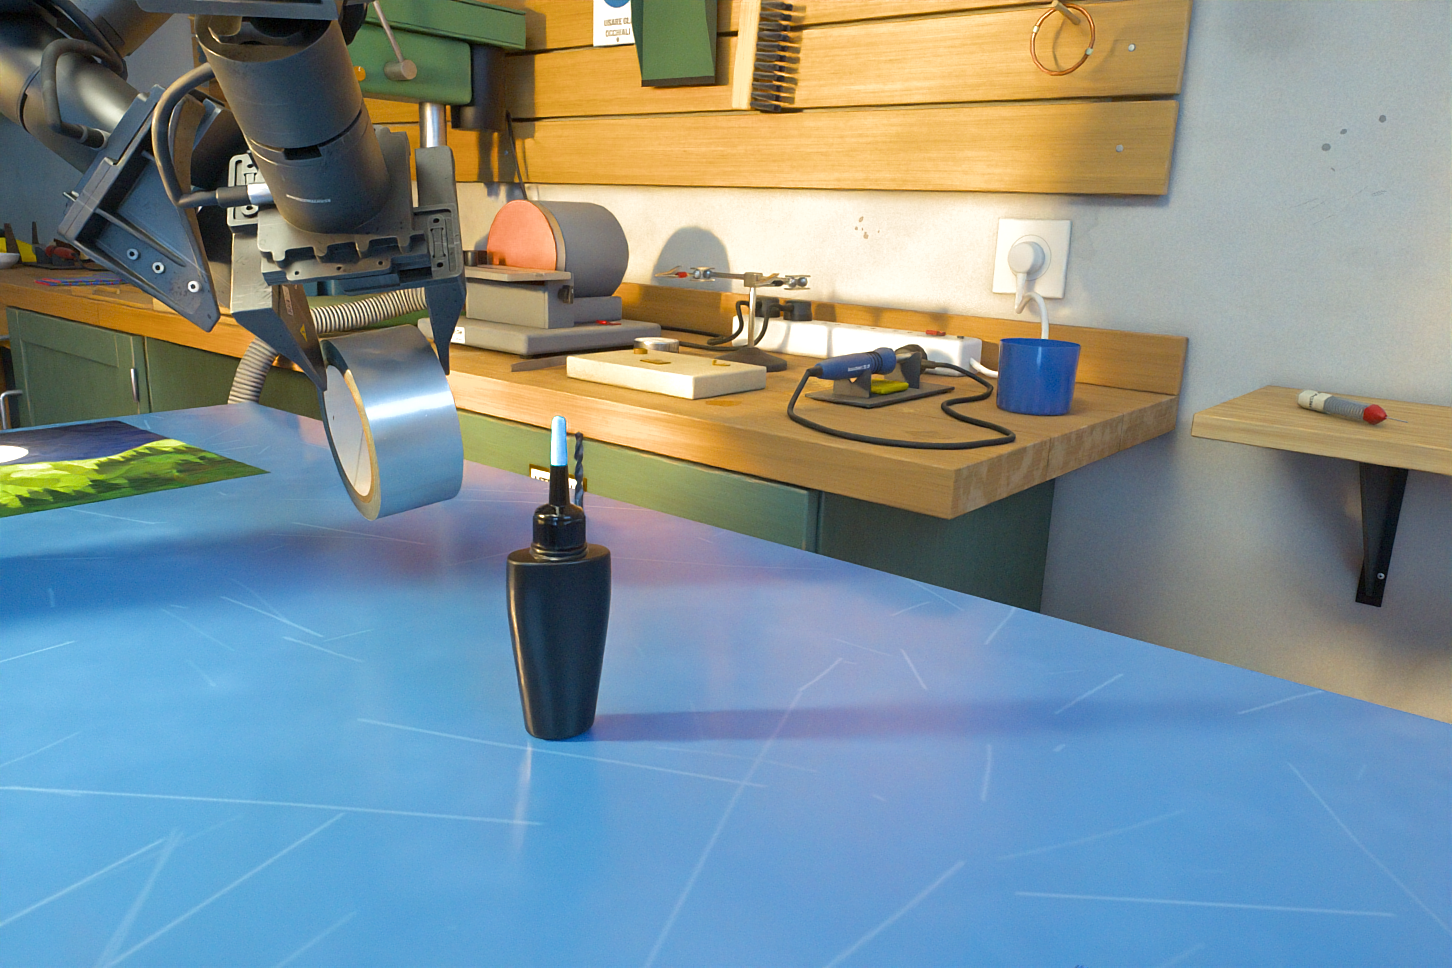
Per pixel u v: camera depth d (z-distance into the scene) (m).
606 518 0.794
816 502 0.838
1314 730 0.498
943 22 1.192
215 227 0.654
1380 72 0.960
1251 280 1.056
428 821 0.397
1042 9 1.121
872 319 1.316
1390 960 0.341
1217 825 0.415
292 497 0.817
